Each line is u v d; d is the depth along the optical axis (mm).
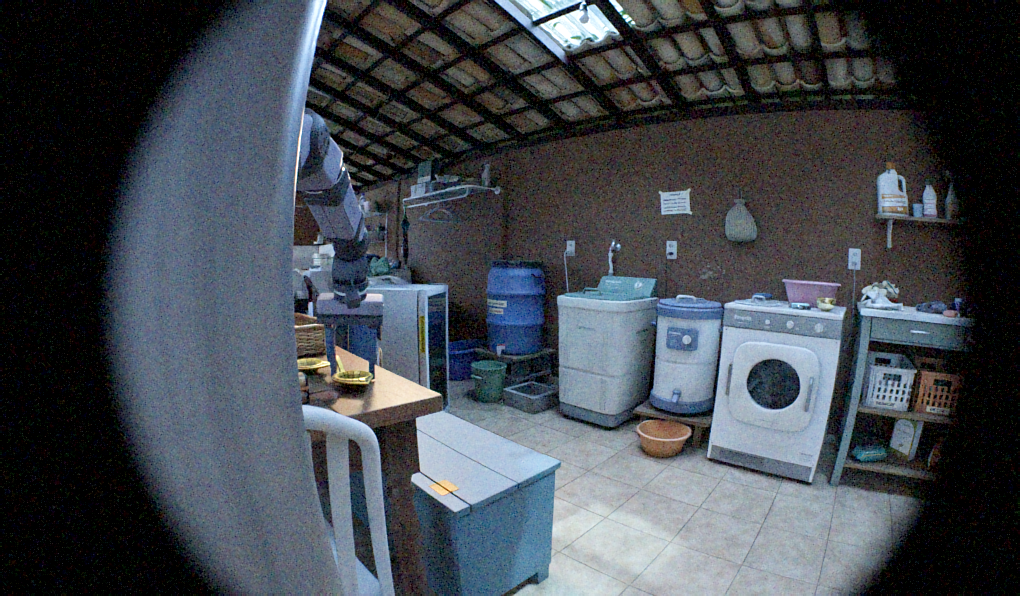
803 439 1611
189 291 54
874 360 1730
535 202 3453
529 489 1040
